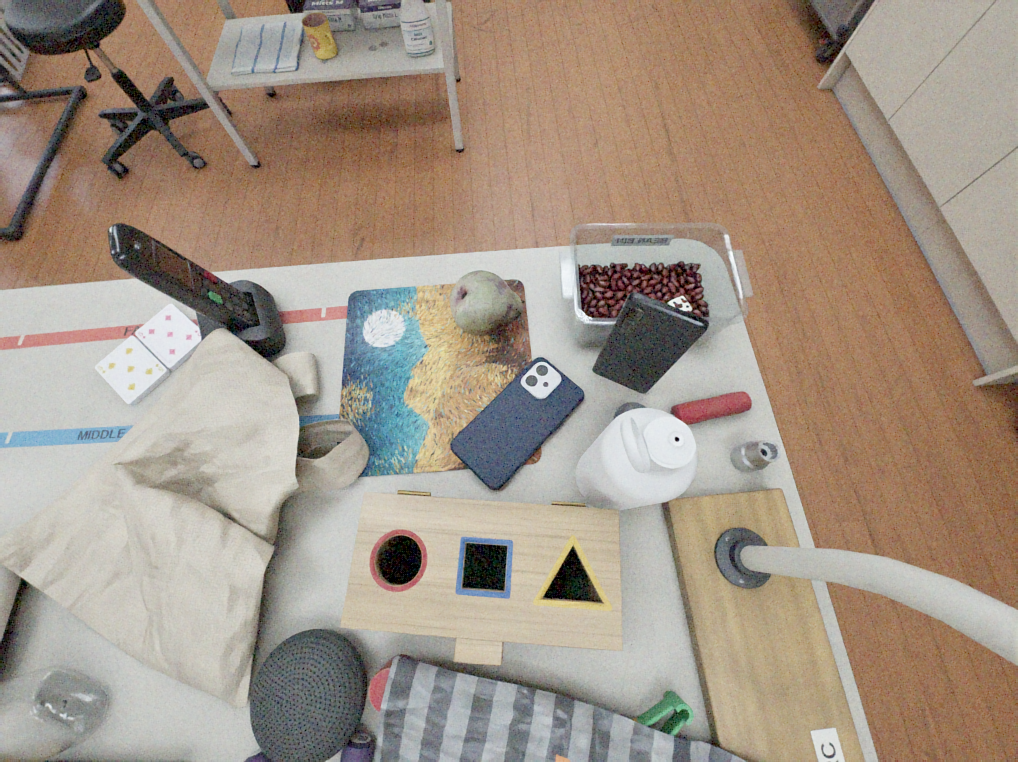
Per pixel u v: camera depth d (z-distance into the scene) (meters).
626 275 0.475
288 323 0.489
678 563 0.376
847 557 0.246
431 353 0.469
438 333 0.478
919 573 0.204
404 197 1.537
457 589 0.298
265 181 1.583
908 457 1.154
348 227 1.491
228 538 0.337
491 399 0.448
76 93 1.748
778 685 0.335
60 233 1.515
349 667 0.332
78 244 1.493
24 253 1.485
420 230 1.479
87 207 1.558
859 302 1.339
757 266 1.396
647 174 1.556
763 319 1.323
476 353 0.468
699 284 0.469
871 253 1.408
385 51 1.384
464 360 0.465
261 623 0.375
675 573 0.384
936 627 1.001
